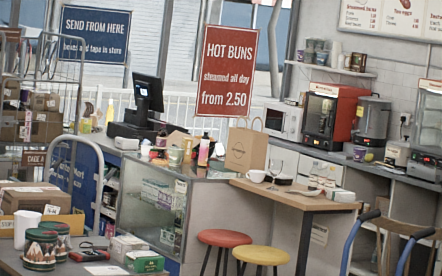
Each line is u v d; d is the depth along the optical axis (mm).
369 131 7223
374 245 7377
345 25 7803
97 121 7108
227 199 5637
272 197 5269
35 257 3574
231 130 5898
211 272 5658
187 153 5904
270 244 5881
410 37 7222
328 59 7977
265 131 7984
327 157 7195
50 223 3795
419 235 3513
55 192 4173
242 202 5704
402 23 7291
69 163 6673
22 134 6209
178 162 5775
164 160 5834
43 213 4094
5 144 6135
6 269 3631
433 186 6345
